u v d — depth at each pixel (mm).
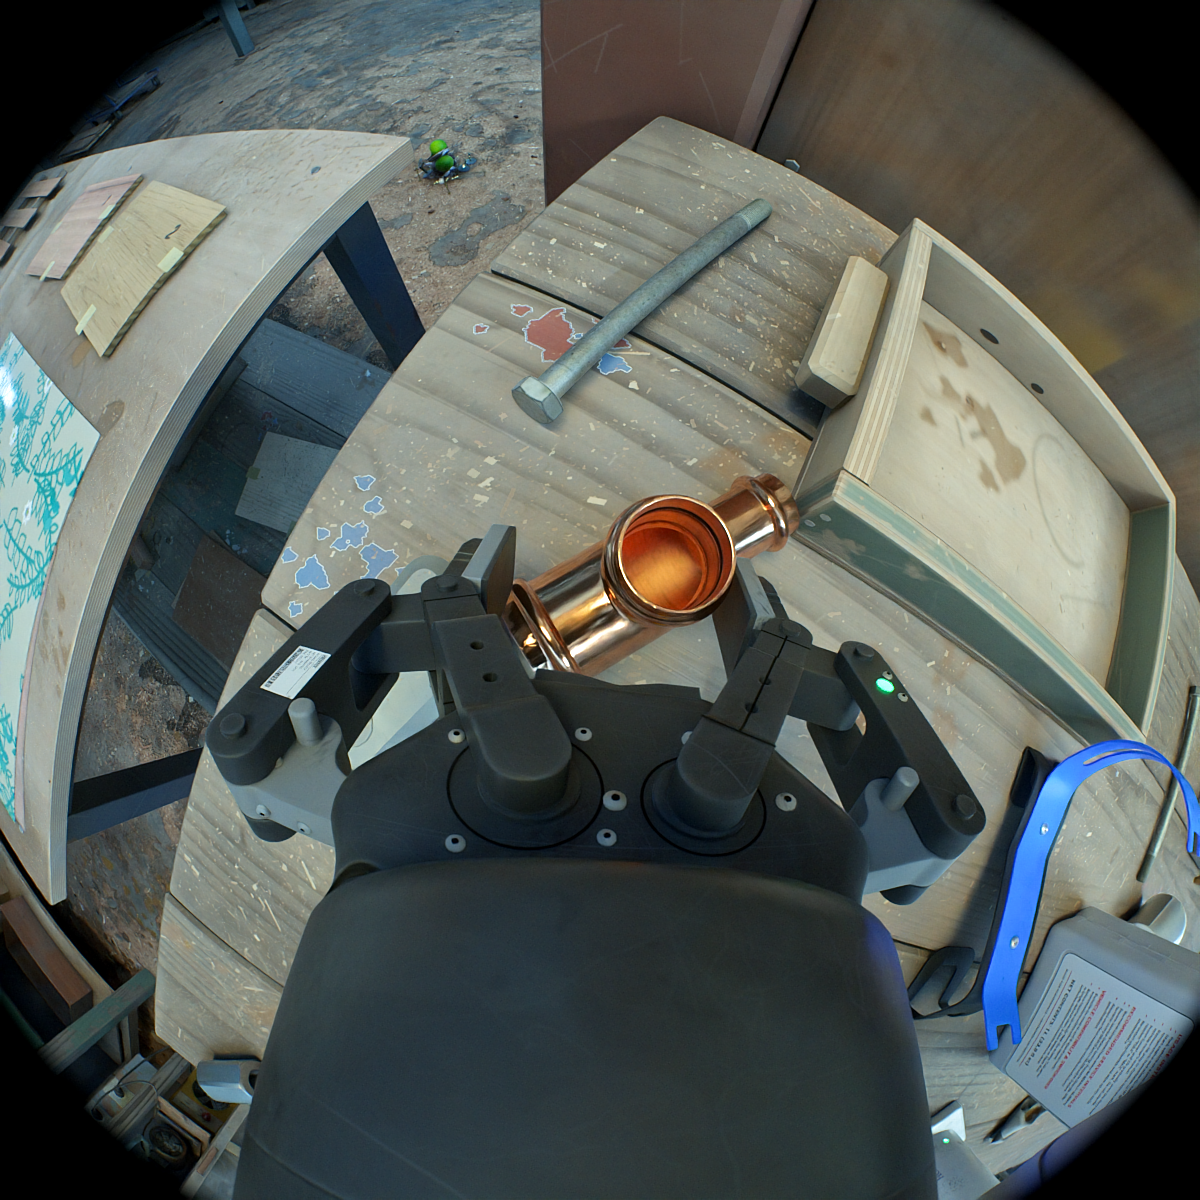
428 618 103
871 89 146
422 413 196
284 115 1084
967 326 202
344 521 191
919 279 162
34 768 216
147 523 765
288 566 189
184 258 248
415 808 65
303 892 180
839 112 177
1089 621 204
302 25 1141
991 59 74
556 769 65
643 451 201
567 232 204
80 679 246
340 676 92
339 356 811
